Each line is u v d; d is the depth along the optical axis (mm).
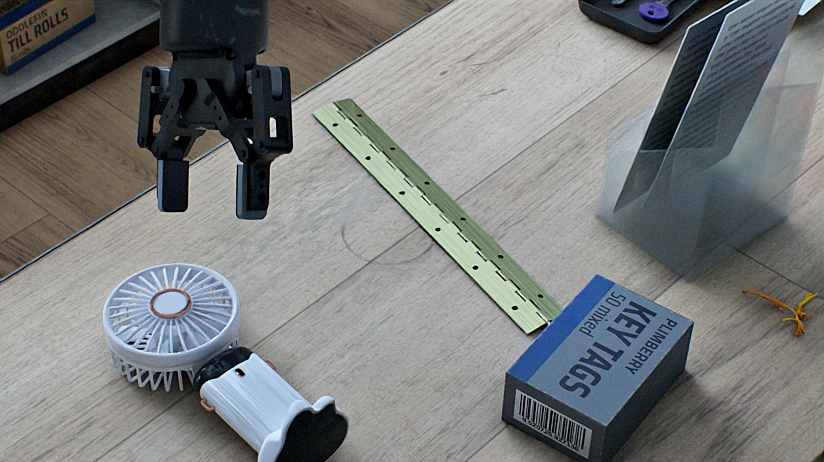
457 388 1180
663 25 1499
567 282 1260
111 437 1141
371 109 1408
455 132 1388
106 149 2767
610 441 1114
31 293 1241
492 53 1469
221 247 1281
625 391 1115
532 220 1310
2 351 1198
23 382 1177
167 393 1171
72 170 2727
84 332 1213
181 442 1139
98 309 1230
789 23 1200
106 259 1268
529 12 1516
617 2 1518
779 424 1162
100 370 1186
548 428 1131
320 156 1362
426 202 1316
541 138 1385
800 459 1140
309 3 3084
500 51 1472
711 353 1210
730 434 1155
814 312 1243
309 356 1199
